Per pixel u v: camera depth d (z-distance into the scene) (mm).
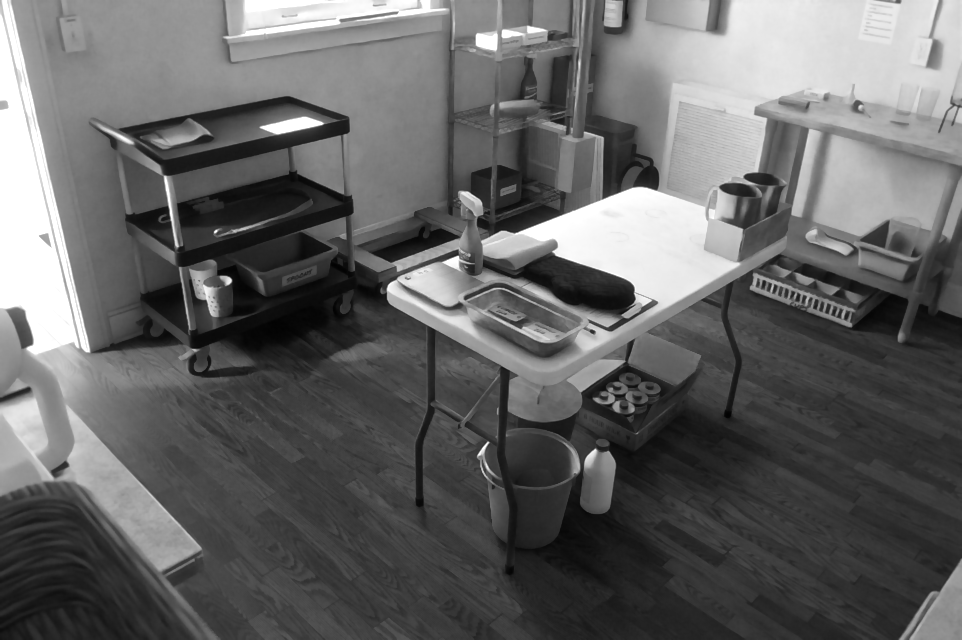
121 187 3096
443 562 2397
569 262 2340
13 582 549
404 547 2444
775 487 2727
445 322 2132
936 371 3386
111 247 3229
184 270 2955
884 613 2274
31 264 3986
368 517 2549
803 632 2211
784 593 2330
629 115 4749
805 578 2381
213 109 3324
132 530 1226
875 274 3594
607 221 2740
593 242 2588
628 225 2716
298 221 3223
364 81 3807
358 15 3612
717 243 2524
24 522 541
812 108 3636
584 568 2393
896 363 3432
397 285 2293
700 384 3251
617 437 2893
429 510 2585
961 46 3443
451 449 2852
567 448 2481
